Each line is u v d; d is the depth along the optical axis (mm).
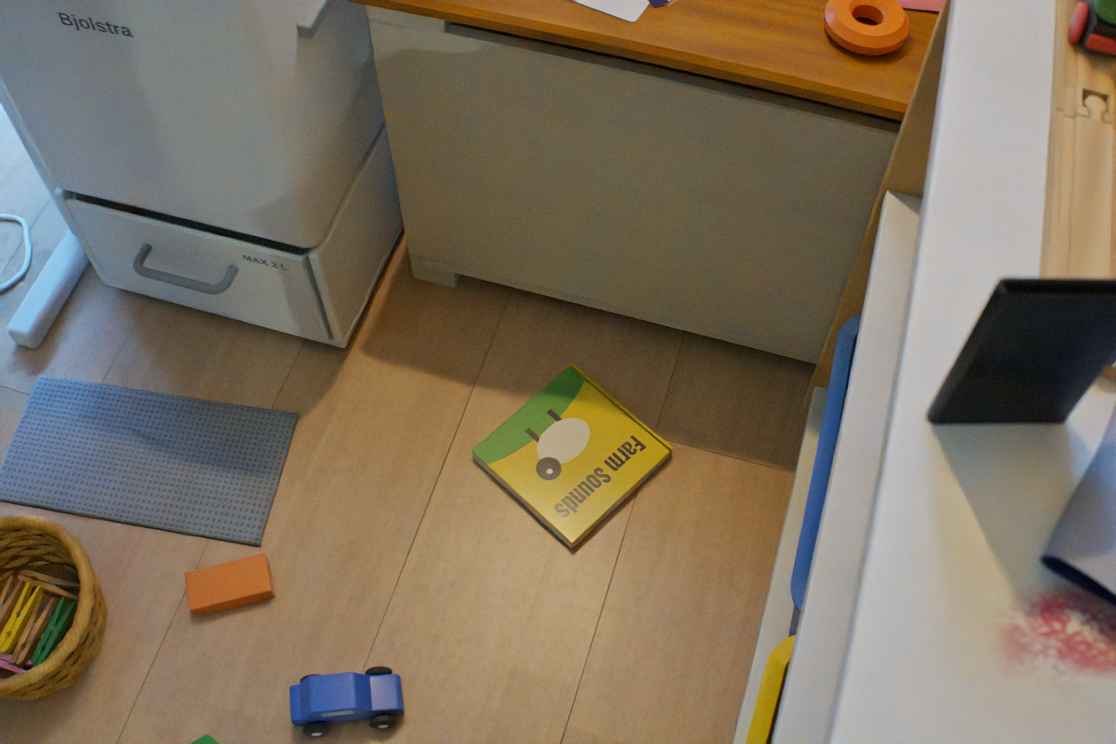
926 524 443
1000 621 422
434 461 1147
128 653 1042
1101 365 425
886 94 836
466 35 928
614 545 1102
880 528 442
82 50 893
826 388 1123
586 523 1095
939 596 427
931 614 424
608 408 1159
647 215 1051
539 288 1204
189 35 841
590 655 1046
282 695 1024
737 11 880
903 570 433
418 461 1147
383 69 986
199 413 1170
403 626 1059
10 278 1263
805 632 688
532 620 1063
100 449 1149
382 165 1161
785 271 1059
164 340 1220
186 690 1025
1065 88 554
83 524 1109
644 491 1131
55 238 1293
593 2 883
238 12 807
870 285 820
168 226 1086
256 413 1171
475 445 1157
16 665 1015
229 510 1115
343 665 1040
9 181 1338
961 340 487
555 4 883
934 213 523
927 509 446
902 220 850
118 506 1117
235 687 1027
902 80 844
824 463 908
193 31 836
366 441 1159
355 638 1053
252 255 1083
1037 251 512
